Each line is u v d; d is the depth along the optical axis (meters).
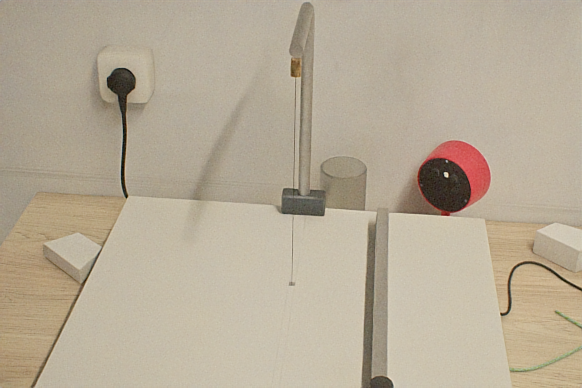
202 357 0.990
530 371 1.126
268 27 1.307
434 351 1.006
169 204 1.263
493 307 1.077
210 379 0.960
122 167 1.380
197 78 1.357
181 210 1.250
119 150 1.431
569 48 1.282
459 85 1.325
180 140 1.412
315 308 1.068
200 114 1.387
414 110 1.351
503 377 0.972
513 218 1.429
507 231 1.402
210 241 1.185
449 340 1.023
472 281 1.121
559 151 1.364
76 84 1.380
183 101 1.378
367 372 0.975
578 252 1.291
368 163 1.403
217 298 1.081
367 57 1.316
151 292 1.089
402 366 0.984
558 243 1.311
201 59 1.341
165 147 1.421
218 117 1.386
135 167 1.444
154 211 1.246
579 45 1.279
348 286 1.107
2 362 1.121
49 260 1.310
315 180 1.427
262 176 1.431
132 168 1.445
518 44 1.286
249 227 1.216
